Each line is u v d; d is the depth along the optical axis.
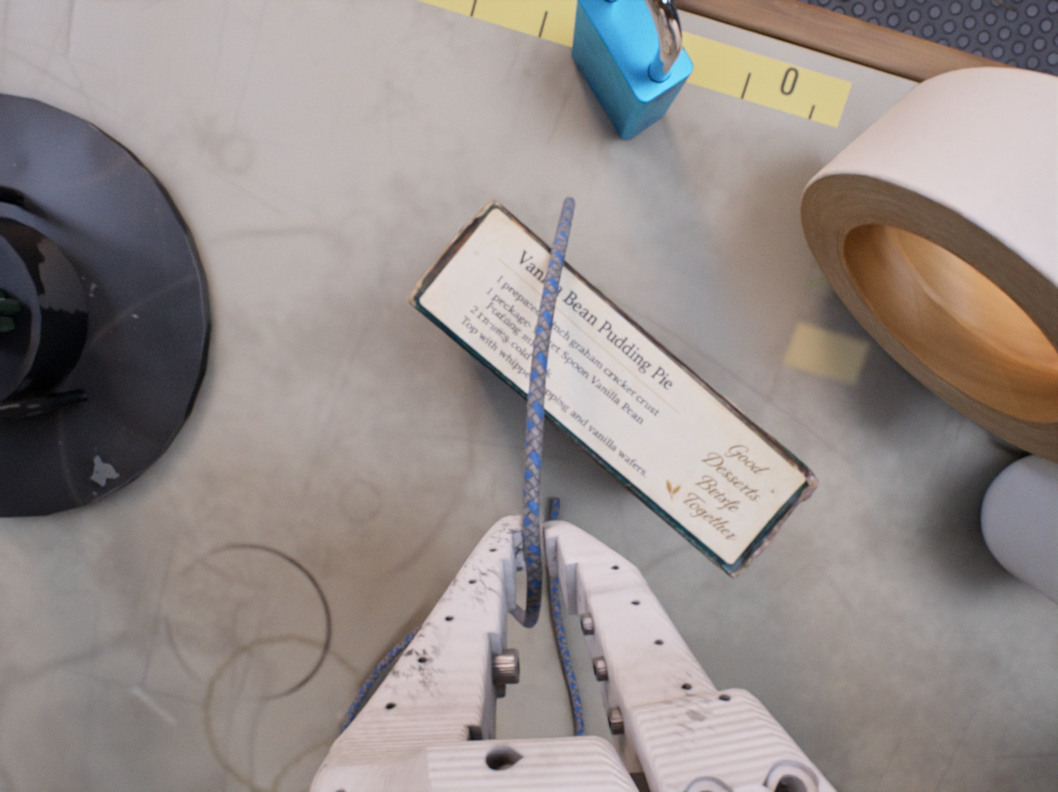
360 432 0.264
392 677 0.109
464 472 0.265
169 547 0.271
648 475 0.171
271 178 0.252
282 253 0.256
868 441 0.259
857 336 0.254
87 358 0.257
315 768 0.282
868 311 0.237
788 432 0.260
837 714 0.273
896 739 0.274
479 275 0.165
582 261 0.253
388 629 0.273
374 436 0.264
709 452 0.171
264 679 0.277
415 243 0.254
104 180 0.248
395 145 0.250
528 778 0.079
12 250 0.228
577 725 0.271
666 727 0.086
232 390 0.263
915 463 0.260
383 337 0.259
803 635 0.269
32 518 0.271
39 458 0.262
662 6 0.168
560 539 0.141
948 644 0.268
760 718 0.086
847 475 0.261
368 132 0.250
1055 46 1.079
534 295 0.166
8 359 0.257
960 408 0.233
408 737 0.096
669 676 0.106
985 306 0.227
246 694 0.278
